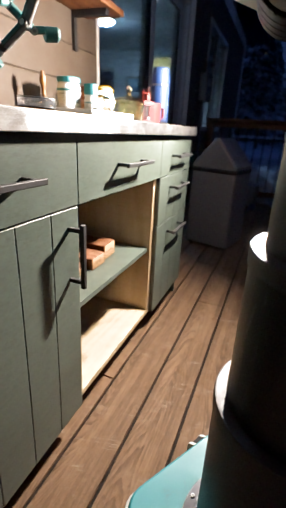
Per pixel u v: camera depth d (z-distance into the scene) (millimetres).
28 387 691
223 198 2415
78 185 728
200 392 1141
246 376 272
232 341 1431
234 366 296
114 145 850
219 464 306
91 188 781
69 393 866
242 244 2703
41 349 709
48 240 662
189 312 1638
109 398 1093
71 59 1506
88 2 1345
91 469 867
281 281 223
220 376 343
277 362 240
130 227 1331
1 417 628
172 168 1355
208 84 3600
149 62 2437
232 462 285
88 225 1405
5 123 483
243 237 2889
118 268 1121
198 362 1287
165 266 1527
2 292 568
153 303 1451
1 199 529
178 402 1093
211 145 2361
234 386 294
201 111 3744
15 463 699
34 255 630
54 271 701
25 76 1268
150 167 1118
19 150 546
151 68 2481
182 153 1454
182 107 3331
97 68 1709
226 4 4130
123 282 1433
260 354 253
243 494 280
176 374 1217
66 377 835
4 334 593
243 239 2834
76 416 1019
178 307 1678
